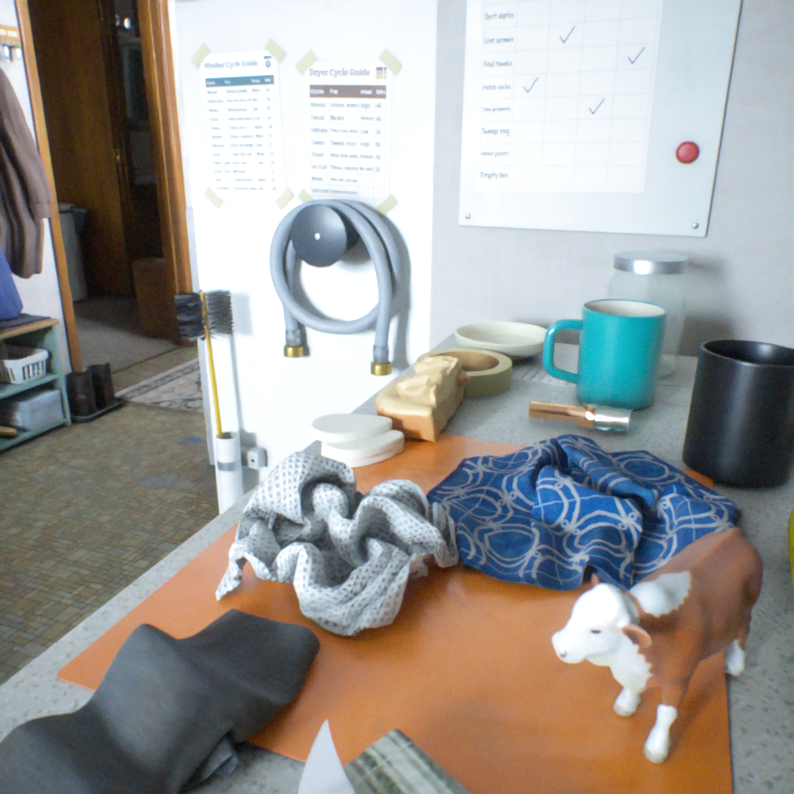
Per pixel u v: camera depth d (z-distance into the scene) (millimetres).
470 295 1016
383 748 281
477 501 510
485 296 1008
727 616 297
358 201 1075
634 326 660
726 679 346
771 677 348
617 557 424
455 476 549
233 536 468
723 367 521
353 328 1096
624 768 294
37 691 336
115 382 3466
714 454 539
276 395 1244
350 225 1061
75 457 2636
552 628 379
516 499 504
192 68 1107
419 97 994
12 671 1567
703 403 542
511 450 602
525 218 946
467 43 904
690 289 906
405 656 357
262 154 1109
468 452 598
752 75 811
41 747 290
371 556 409
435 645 365
